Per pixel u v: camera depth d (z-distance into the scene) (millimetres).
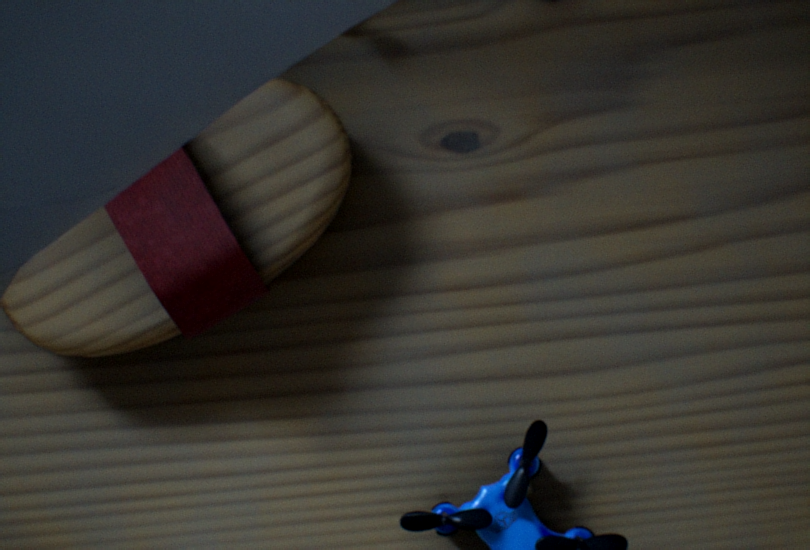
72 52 182
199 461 672
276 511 671
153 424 673
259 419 673
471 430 673
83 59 183
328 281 675
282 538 671
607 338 674
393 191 677
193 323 628
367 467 672
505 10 680
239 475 672
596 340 674
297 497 671
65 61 183
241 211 638
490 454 672
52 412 673
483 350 674
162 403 673
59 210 218
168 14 174
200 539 670
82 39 179
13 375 673
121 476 672
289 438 672
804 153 678
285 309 675
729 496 671
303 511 671
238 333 674
